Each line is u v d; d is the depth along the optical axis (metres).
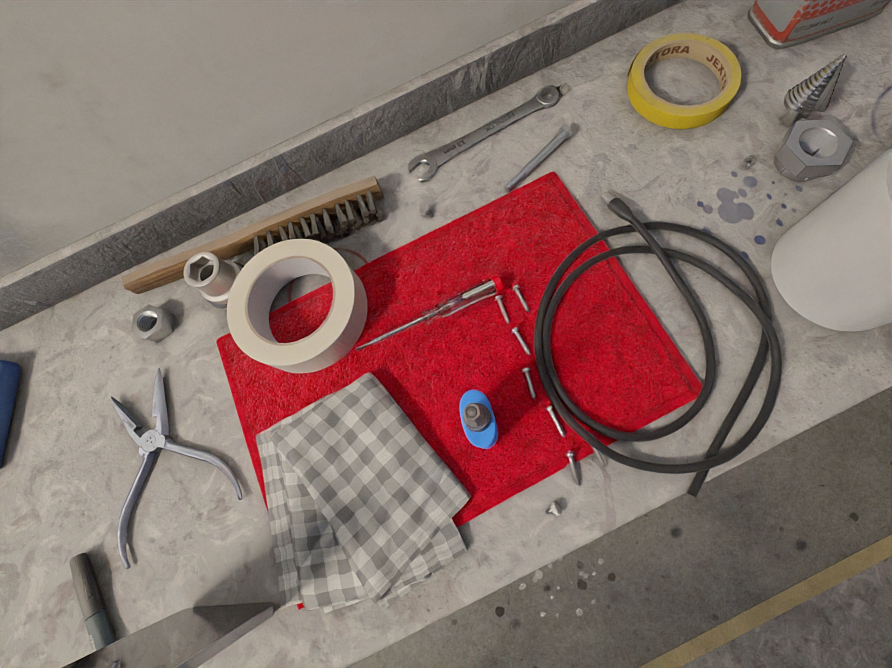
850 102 0.410
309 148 0.419
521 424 0.356
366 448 0.347
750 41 0.443
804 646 1.009
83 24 0.287
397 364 0.384
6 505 0.393
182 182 0.423
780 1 0.412
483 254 0.405
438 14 0.390
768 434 0.337
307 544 0.337
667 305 0.375
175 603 0.352
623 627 1.061
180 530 0.368
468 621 1.103
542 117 0.446
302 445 0.346
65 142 0.345
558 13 0.419
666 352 0.359
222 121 0.387
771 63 0.433
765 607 1.039
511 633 1.085
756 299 0.368
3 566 0.377
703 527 1.103
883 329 0.349
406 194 0.439
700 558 1.084
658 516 1.121
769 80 0.427
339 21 0.357
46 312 0.448
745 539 1.084
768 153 0.405
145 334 0.409
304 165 0.435
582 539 0.331
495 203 0.419
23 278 0.404
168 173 0.408
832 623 1.015
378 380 0.382
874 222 0.269
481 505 0.343
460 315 0.390
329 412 0.352
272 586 0.347
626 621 1.064
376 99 0.415
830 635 1.009
